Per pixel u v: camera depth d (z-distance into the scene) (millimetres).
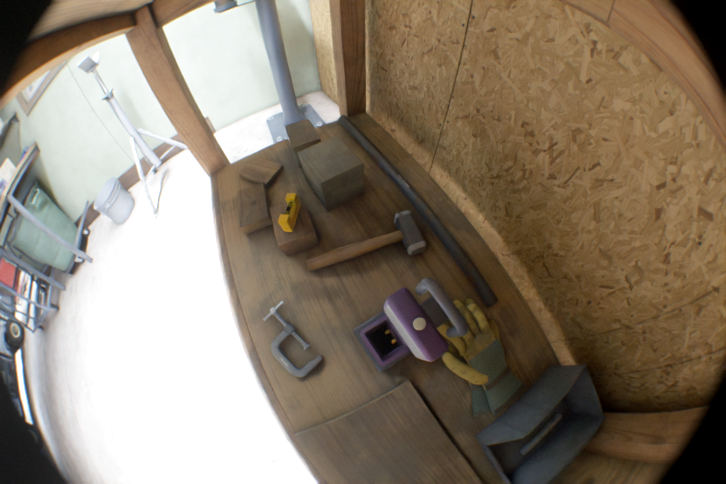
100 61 318
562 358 415
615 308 243
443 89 491
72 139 446
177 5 209
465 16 289
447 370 403
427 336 246
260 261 532
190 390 515
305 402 375
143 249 790
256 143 1095
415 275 511
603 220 249
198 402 497
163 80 347
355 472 279
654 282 147
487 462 271
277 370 408
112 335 555
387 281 506
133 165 939
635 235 184
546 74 234
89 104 429
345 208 603
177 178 1012
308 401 376
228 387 543
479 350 391
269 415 509
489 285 490
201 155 618
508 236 526
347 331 453
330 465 287
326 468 283
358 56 608
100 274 706
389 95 725
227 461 391
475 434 318
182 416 453
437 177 723
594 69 145
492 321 441
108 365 471
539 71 243
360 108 811
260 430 478
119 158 829
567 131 258
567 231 341
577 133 240
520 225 471
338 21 479
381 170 668
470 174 569
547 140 308
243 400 526
